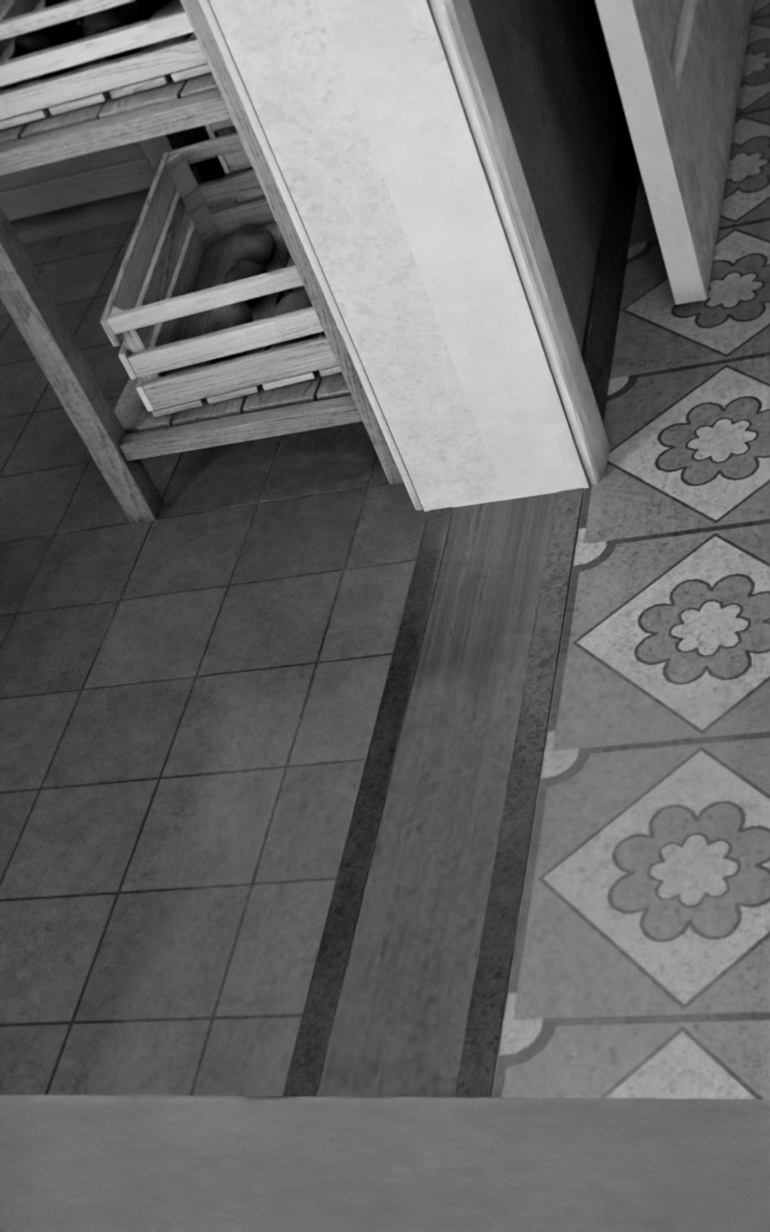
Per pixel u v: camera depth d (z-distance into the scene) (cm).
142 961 158.3
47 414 242.3
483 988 142.7
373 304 175.4
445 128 159.4
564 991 139.9
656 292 212.1
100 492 221.9
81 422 202.6
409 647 178.0
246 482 211.9
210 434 201.3
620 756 156.9
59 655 198.4
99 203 280.4
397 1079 139.1
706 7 221.8
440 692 171.6
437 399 182.8
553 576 178.6
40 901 168.9
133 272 207.8
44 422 240.8
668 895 143.5
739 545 172.6
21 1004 159.5
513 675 169.8
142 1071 148.8
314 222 169.5
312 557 195.7
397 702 172.4
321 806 165.4
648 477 185.7
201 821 169.6
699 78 212.9
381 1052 141.6
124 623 198.7
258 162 172.6
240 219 232.8
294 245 179.0
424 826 158.8
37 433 239.2
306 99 159.9
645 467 187.1
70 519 219.5
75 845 173.3
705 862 144.7
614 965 140.1
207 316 219.4
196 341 198.5
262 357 199.3
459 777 162.0
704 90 215.5
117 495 210.3
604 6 181.5
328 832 162.5
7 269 188.1
